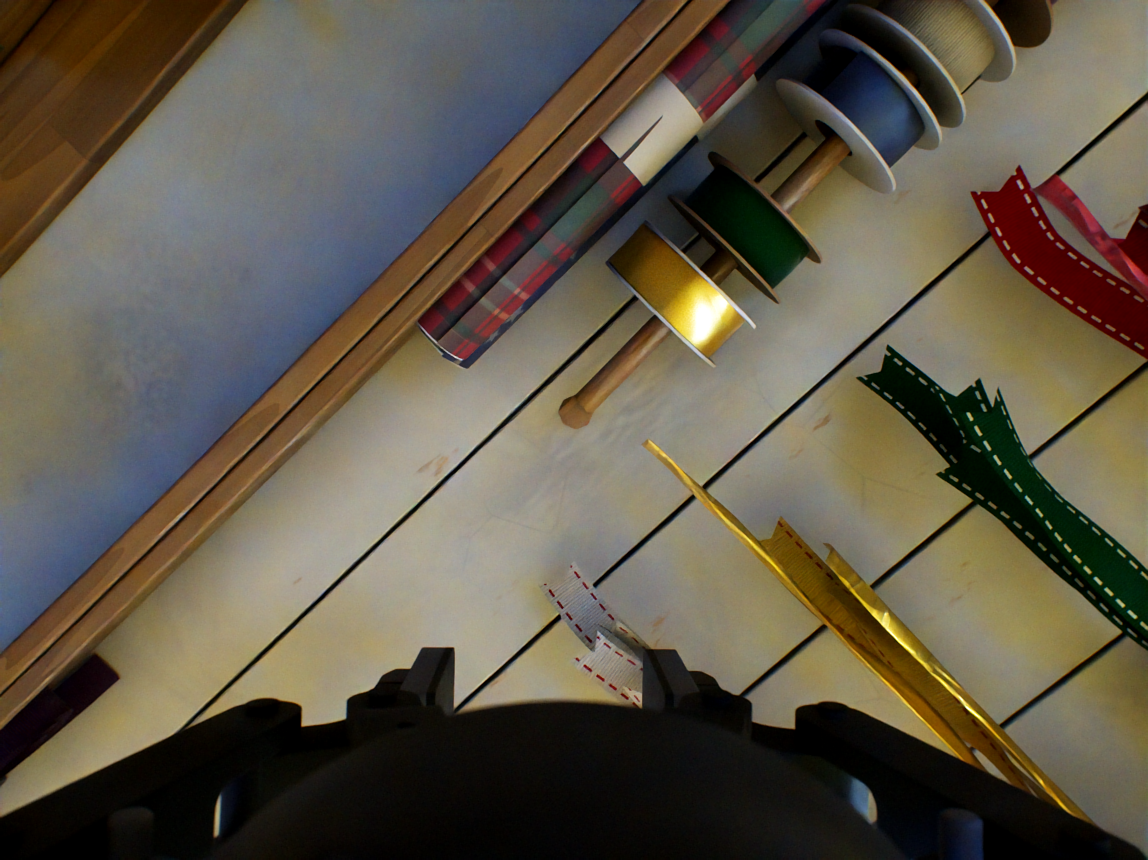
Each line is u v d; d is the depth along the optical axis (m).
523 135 0.441
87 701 0.615
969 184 0.521
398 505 0.582
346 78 0.570
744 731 0.138
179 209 0.592
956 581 0.552
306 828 0.062
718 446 0.556
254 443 0.477
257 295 0.594
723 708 0.159
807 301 0.539
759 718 0.576
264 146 0.581
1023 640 0.552
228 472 0.482
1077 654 0.550
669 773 0.063
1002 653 0.555
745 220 0.454
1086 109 0.510
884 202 0.527
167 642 0.611
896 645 0.505
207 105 0.581
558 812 0.055
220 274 0.595
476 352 0.520
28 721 0.549
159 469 0.618
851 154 0.479
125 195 0.594
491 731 0.070
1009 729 0.561
